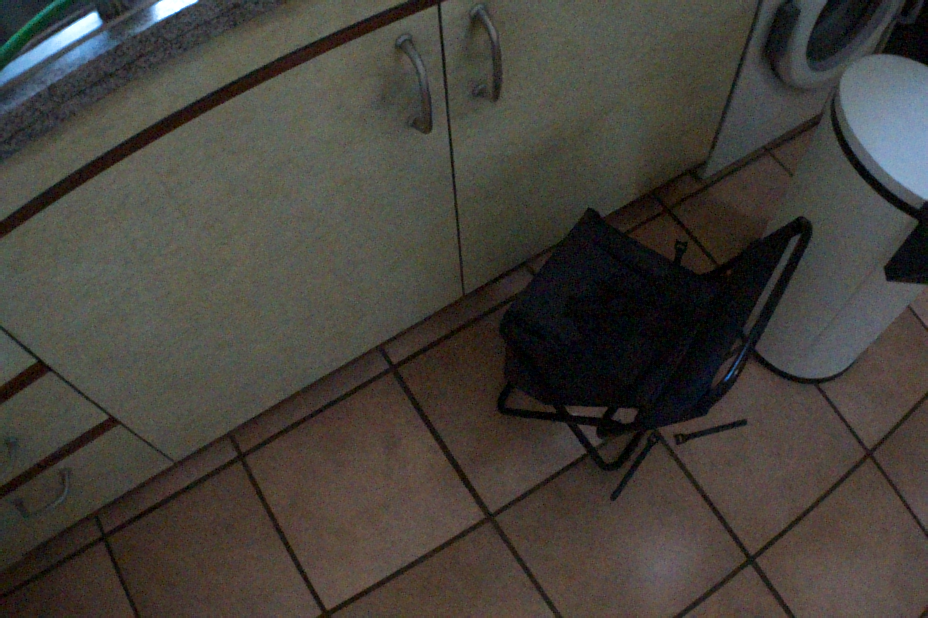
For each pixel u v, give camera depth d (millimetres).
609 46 919
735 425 1269
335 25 644
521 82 882
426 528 1199
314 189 823
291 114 707
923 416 1259
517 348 1025
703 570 1150
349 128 775
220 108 642
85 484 1009
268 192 780
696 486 1222
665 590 1137
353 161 824
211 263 814
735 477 1225
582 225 1074
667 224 1474
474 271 1221
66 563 1154
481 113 889
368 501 1222
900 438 1241
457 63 788
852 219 909
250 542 1186
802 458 1234
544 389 1075
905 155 805
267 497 1225
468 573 1162
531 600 1138
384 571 1165
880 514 1174
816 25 1349
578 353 982
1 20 717
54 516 1021
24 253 612
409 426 1285
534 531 1193
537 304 1013
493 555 1176
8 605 1105
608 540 1182
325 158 792
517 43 816
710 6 965
